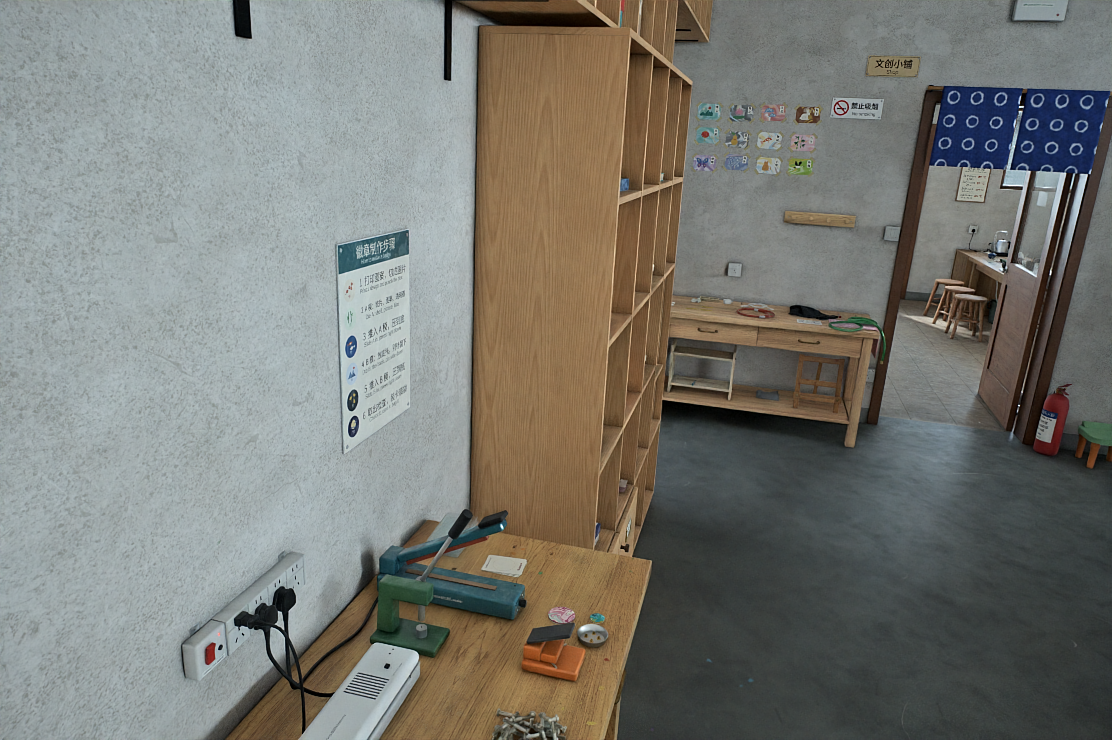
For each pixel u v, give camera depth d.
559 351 2.118
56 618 0.913
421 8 1.631
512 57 1.938
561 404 2.160
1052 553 3.618
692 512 3.839
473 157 2.021
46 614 0.899
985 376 5.865
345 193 1.426
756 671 2.697
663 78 2.595
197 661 1.135
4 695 0.858
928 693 2.631
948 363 6.866
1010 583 3.342
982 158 4.571
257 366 1.231
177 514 1.093
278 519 1.343
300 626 1.459
